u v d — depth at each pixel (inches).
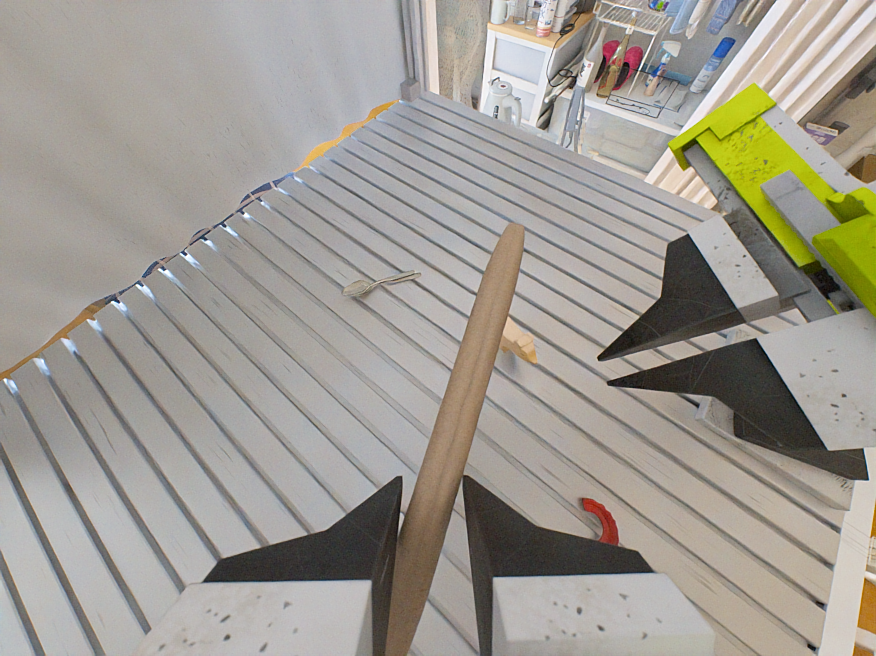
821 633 12.38
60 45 13.70
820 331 3.55
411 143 27.72
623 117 57.44
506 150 27.26
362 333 19.20
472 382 4.48
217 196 22.79
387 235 22.88
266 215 24.12
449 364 18.12
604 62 60.86
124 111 16.46
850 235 3.21
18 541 14.62
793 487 14.76
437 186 25.06
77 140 16.03
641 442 15.89
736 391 4.14
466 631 12.80
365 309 20.04
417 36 26.73
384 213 24.48
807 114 55.63
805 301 4.06
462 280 20.80
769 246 4.27
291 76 22.85
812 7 32.61
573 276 20.88
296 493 15.27
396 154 27.07
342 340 19.02
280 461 15.96
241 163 23.52
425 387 18.00
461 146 27.33
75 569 14.07
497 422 16.55
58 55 13.81
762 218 4.40
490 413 16.78
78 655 12.71
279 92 22.63
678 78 59.96
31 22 12.80
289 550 2.75
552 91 61.69
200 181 21.31
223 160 22.49
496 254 5.19
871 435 3.17
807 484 14.26
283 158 25.21
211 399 17.56
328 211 24.12
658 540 13.99
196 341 19.29
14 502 15.40
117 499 15.35
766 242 4.30
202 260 22.23
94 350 19.18
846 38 31.65
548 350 18.34
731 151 4.79
